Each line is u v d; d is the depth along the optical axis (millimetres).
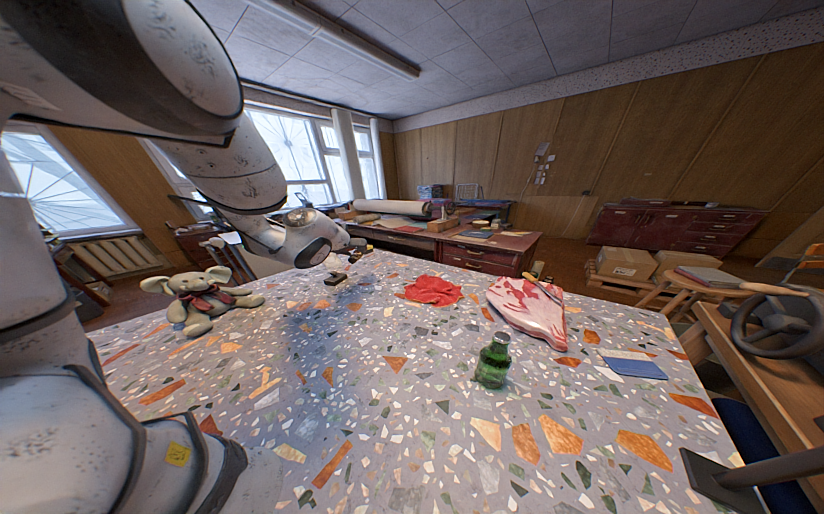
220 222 2447
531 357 481
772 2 1601
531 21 1718
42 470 92
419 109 3752
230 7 1494
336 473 299
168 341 567
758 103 2002
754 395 438
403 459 312
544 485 281
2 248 99
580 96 2654
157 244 2481
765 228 2331
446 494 276
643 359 458
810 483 318
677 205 2562
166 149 208
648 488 275
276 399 405
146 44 103
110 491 107
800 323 430
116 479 114
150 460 151
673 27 1841
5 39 92
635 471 291
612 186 2896
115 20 94
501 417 362
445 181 4363
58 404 120
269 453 314
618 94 2469
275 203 319
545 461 305
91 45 94
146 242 2509
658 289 1273
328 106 3299
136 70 105
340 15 1596
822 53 1738
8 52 95
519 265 1240
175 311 601
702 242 2382
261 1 1376
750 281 1955
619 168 2769
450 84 2807
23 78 104
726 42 1942
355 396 406
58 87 109
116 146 2055
